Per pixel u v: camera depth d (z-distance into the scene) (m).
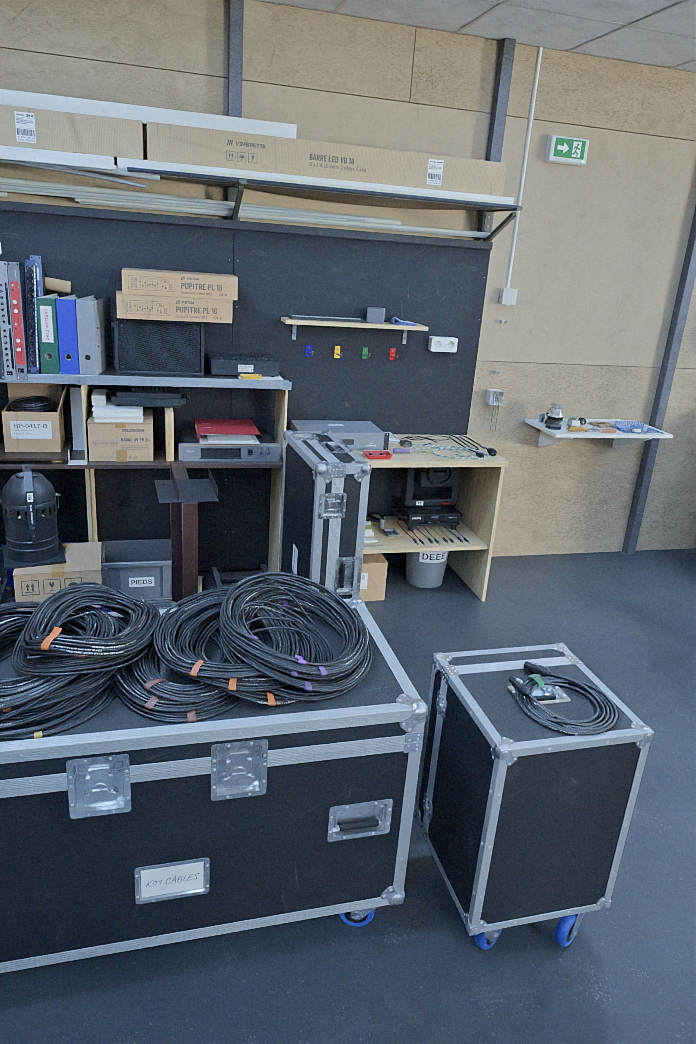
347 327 3.772
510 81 3.575
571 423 4.170
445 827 2.016
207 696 1.667
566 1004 1.851
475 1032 1.768
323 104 3.454
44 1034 1.690
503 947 1.992
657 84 3.824
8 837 1.568
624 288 4.181
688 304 4.254
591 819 1.843
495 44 3.555
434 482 3.909
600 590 4.231
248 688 1.679
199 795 1.660
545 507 4.561
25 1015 1.728
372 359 3.866
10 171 3.227
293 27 3.313
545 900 1.906
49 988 1.793
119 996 1.787
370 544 3.791
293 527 3.042
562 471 4.502
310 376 3.812
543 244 3.967
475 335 3.966
